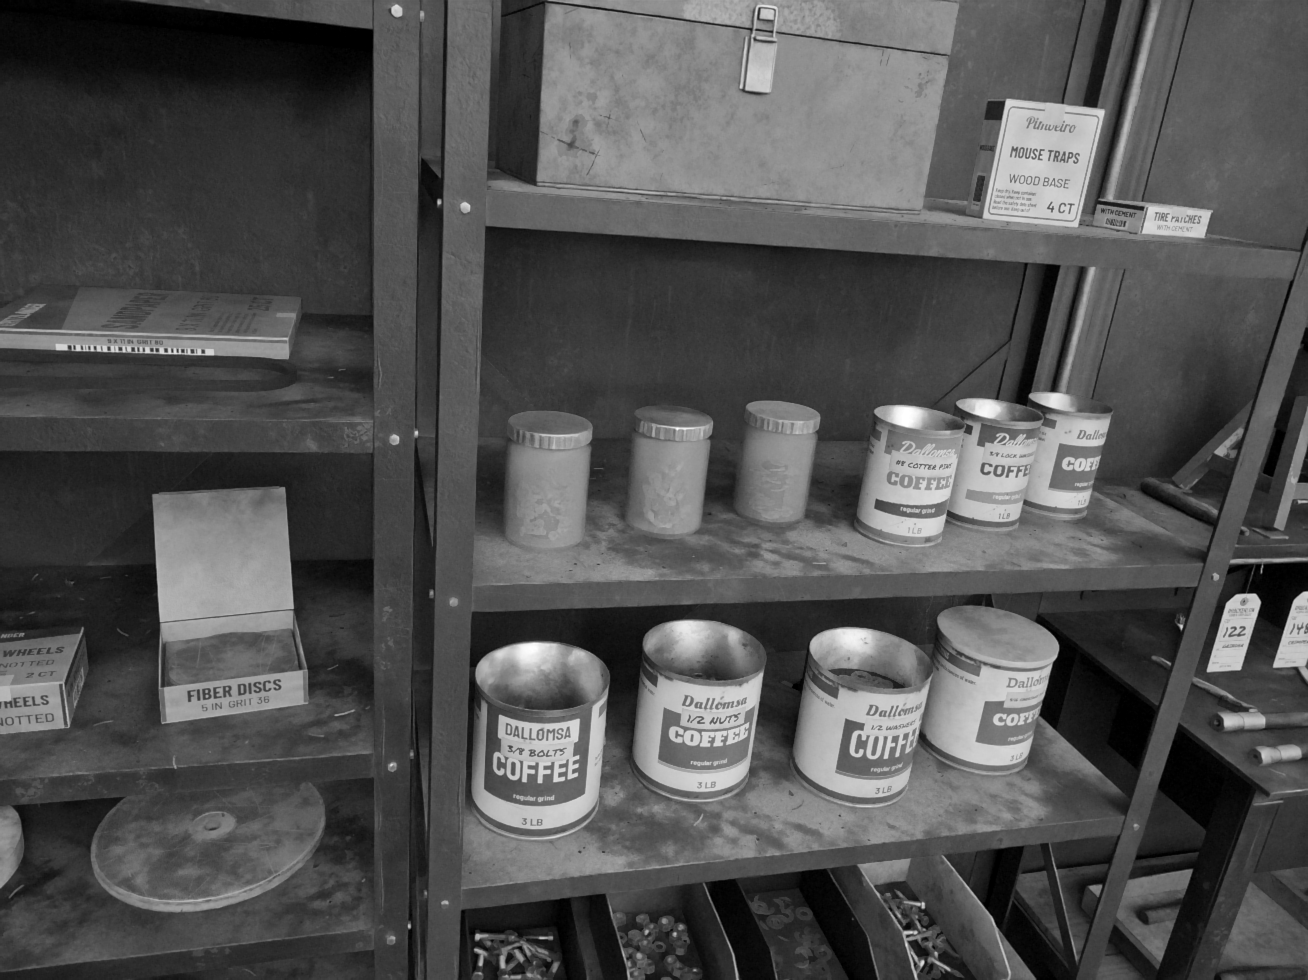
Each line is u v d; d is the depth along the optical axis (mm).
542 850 1141
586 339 1366
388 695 967
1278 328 1082
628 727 1388
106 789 931
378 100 780
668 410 1109
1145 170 1494
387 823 1019
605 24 869
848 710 1226
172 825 1164
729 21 900
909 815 1263
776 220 899
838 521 1198
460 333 860
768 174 962
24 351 937
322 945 1056
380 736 981
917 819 1257
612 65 883
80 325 999
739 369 1439
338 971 1446
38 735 963
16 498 1253
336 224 1234
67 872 1096
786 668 1582
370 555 1398
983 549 1157
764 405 1168
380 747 985
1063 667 1742
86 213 1161
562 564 1011
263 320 1097
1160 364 1624
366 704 1064
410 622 945
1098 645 1648
